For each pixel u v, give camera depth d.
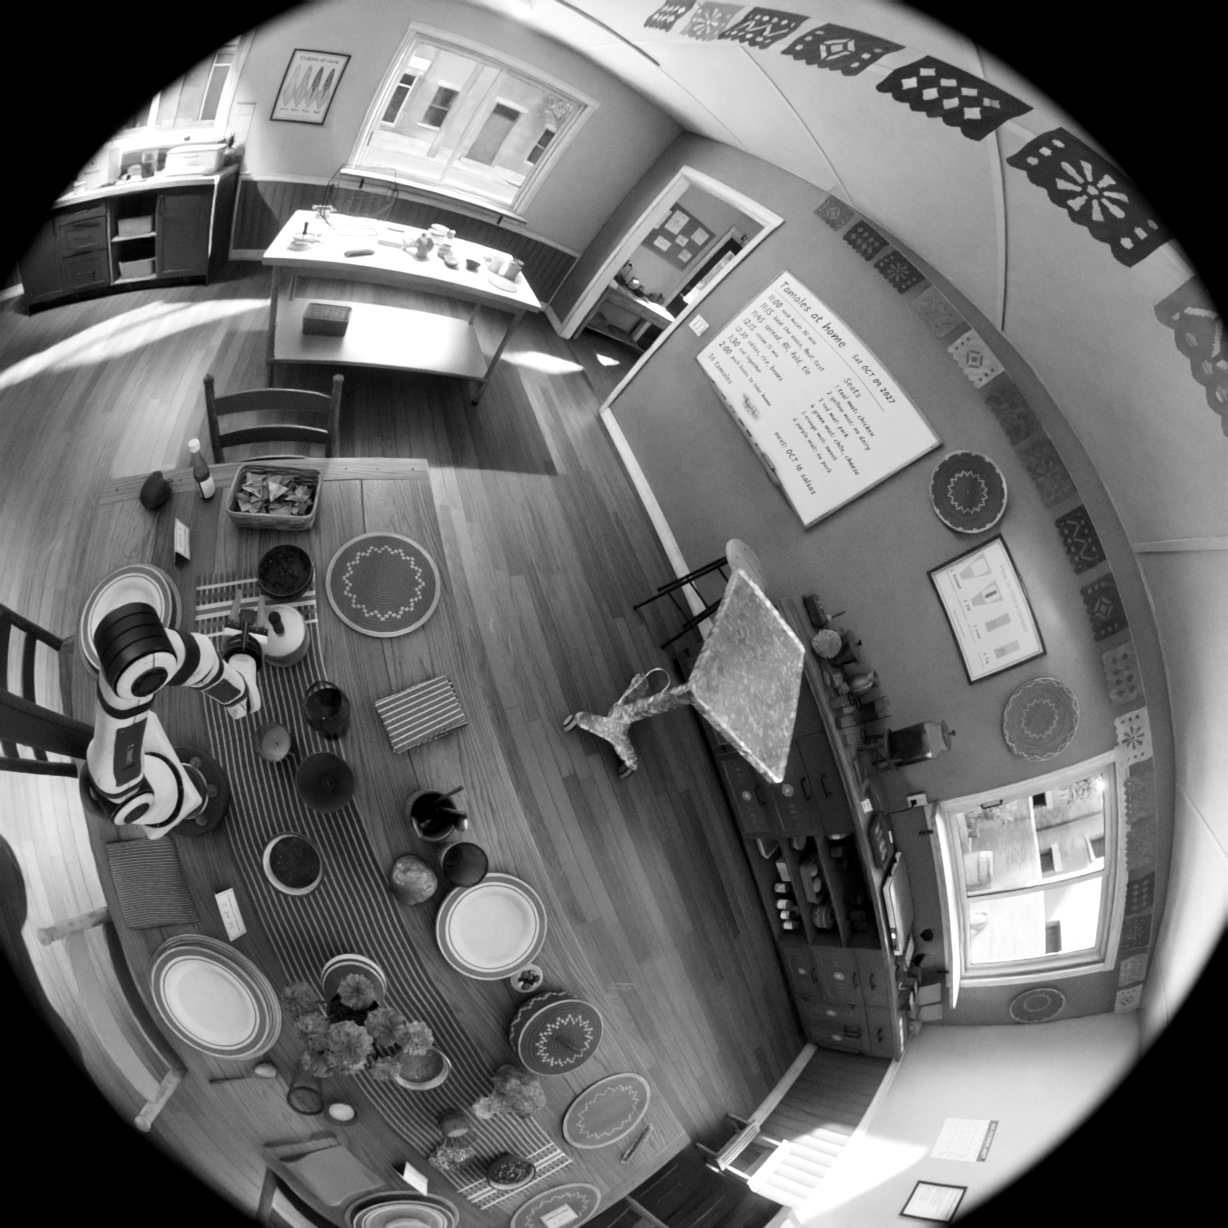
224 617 0.590
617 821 1.774
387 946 0.539
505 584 1.949
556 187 2.142
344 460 0.891
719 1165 0.768
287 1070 0.268
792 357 1.830
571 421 2.876
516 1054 0.538
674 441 2.649
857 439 1.679
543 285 3.234
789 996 1.847
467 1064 0.473
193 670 0.247
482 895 0.682
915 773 1.645
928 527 1.495
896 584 1.677
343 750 0.667
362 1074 0.350
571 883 1.512
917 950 1.489
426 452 1.961
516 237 2.568
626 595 2.428
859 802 1.549
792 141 0.912
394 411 1.928
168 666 0.198
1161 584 0.485
